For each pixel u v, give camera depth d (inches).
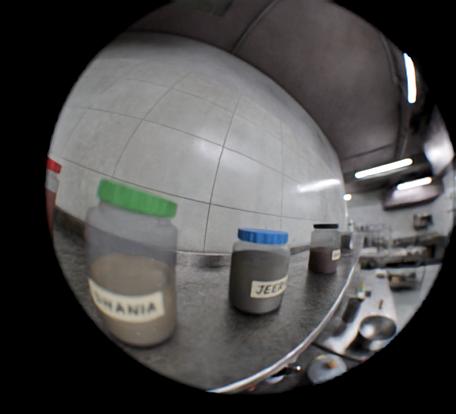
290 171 21.92
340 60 14.74
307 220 22.75
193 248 9.90
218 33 12.88
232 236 12.68
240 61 22.94
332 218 34.02
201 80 13.62
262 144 18.65
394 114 19.30
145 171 8.36
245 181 15.20
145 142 8.47
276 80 31.11
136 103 7.37
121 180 6.63
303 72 25.11
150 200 2.46
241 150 15.79
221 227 12.16
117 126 6.09
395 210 74.54
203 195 11.70
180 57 11.09
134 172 7.61
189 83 12.21
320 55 16.33
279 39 14.74
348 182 75.11
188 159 11.31
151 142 8.90
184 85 11.68
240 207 14.05
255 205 15.41
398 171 37.79
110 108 4.91
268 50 19.44
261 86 24.49
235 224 13.21
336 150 63.68
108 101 4.38
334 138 54.11
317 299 4.76
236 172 14.65
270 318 3.60
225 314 3.70
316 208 26.40
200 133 12.56
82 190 3.21
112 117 5.41
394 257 31.16
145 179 8.29
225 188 13.36
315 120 46.42
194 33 10.98
